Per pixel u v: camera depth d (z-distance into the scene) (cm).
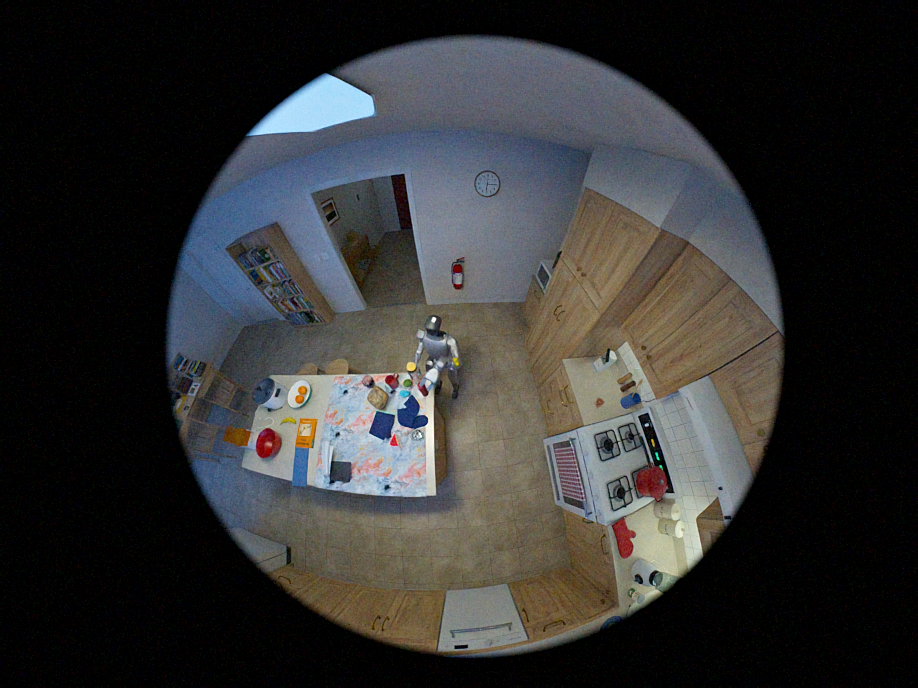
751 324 35.4
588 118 36.6
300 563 91.1
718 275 47.3
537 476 174.2
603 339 135.3
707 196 37.8
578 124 47.0
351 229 315.0
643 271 77.0
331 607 54.4
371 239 415.6
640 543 69.3
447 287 288.7
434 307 311.3
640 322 100.6
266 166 75.4
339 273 233.5
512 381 240.5
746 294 36.1
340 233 278.7
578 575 92.3
